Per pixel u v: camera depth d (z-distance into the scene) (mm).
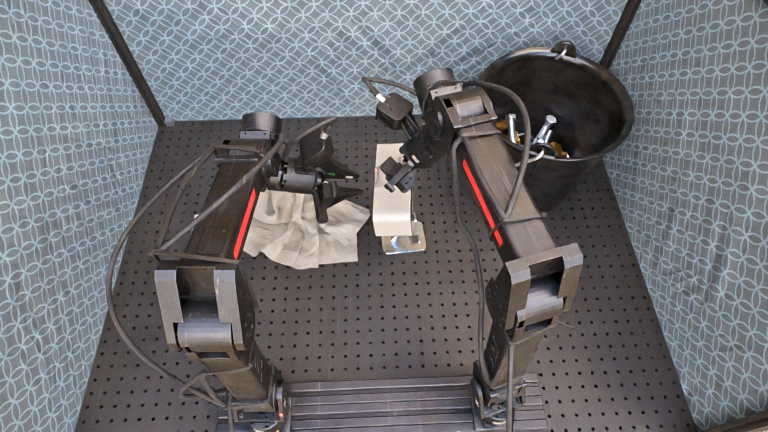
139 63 1151
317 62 1170
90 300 968
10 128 769
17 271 774
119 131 1099
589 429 910
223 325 555
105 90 1047
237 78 1200
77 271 929
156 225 1140
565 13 1086
